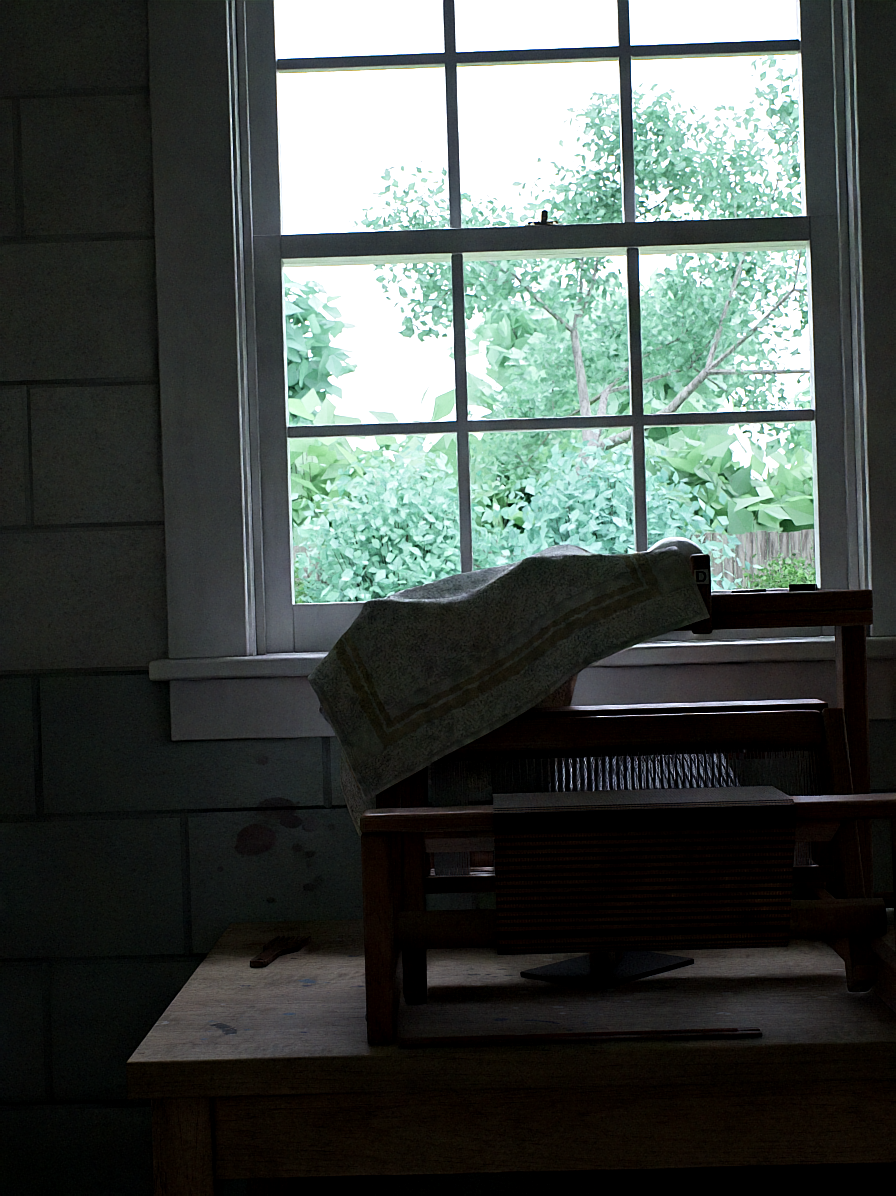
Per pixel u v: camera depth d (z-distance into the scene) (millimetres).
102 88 2522
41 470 2527
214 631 2506
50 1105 2538
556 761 2171
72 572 2528
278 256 2568
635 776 2226
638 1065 1762
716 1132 1789
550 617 1993
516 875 1818
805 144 2588
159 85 2501
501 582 2001
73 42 2521
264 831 2526
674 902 1833
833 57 2541
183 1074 1771
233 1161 1799
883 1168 2513
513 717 2001
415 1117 1795
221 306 2502
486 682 2011
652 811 1792
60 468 2527
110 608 2527
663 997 1974
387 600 2028
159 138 2502
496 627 2002
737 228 2555
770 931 1847
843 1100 1786
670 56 2601
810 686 2493
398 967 1975
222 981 2128
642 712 2093
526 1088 1765
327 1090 1768
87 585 2527
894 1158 1786
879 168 2483
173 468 2506
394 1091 1767
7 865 2533
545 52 2600
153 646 2526
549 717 2095
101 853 2530
